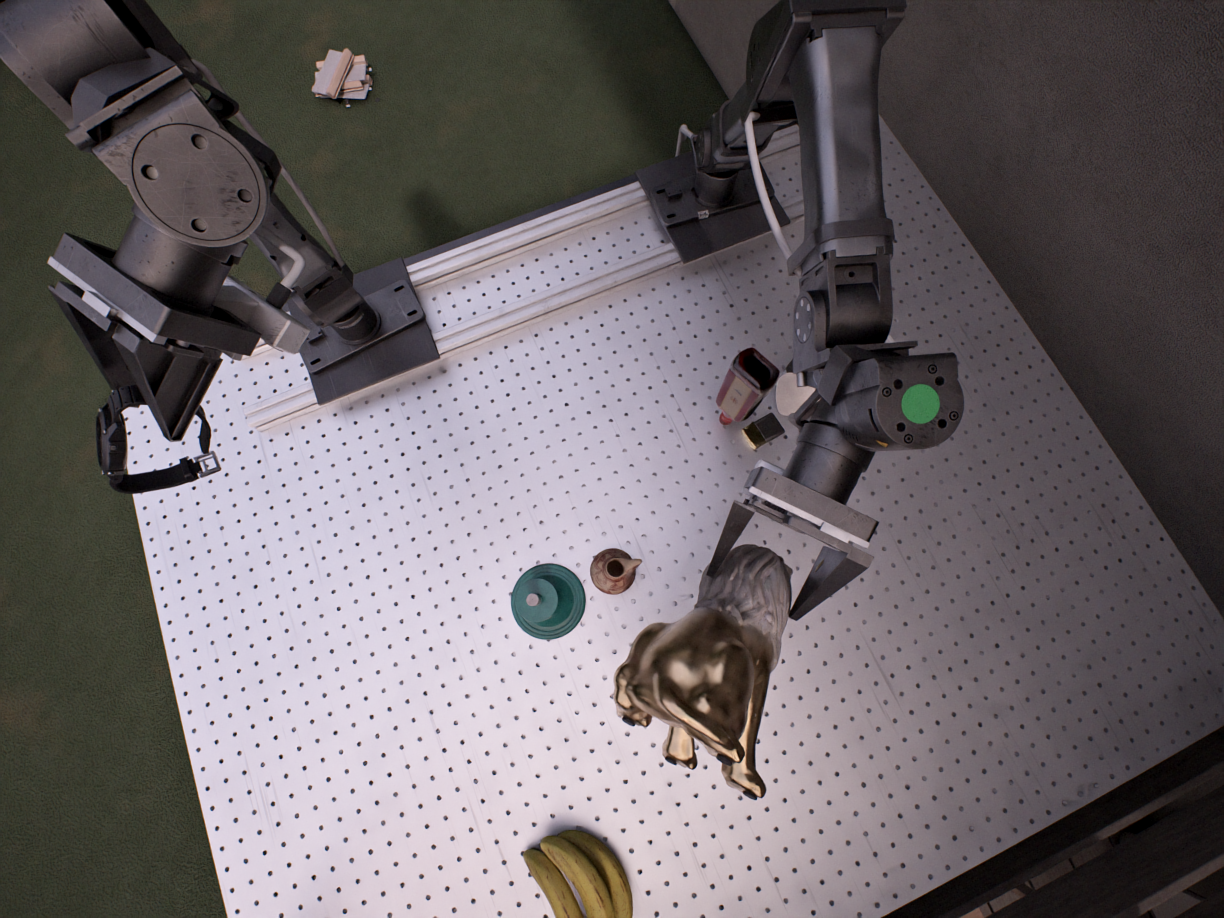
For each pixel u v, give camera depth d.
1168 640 0.704
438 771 0.674
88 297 0.315
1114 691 0.689
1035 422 0.781
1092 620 0.712
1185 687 0.689
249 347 0.375
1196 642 0.703
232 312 0.389
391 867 0.648
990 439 0.776
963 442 0.775
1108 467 0.764
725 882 0.641
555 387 0.801
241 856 0.651
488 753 0.689
